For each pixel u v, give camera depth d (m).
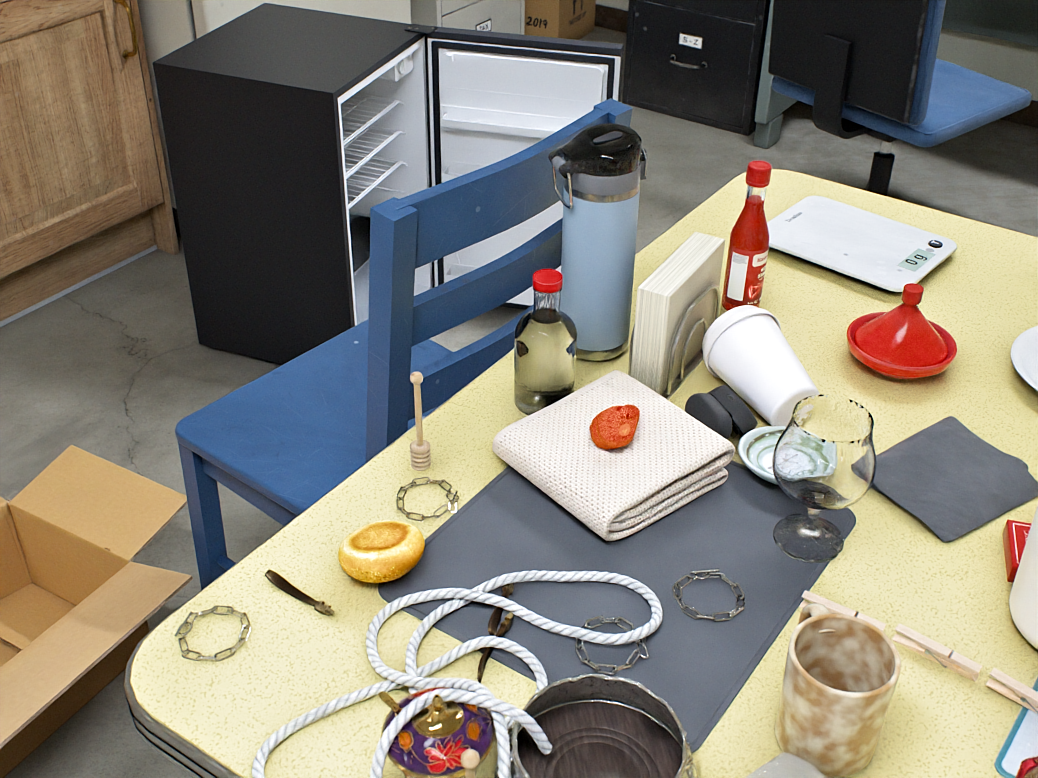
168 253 3.089
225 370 2.655
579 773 0.885
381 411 1.363
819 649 0.915
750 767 0.900
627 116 1.450
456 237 1.293
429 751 0.834
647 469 1.112
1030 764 0.794
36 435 2.453
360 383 1.825
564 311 1.324
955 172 3.562
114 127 2.793
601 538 1.103
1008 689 0.957
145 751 1.816
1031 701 0.940
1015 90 2.859
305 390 1.808
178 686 0.956
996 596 1.051
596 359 1.335
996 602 1.045
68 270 2.899
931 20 2.489
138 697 0.946
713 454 1.131
